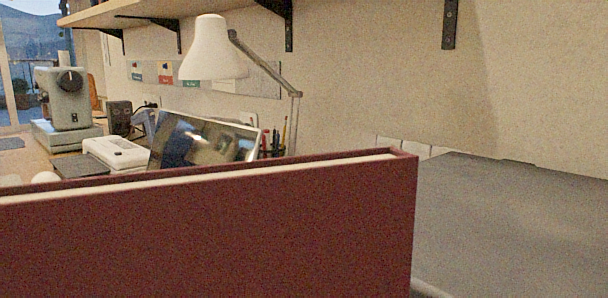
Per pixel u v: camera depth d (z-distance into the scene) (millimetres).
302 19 878
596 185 391
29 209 104
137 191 113
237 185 124
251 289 134
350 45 784
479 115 609
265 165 144
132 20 1376
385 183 146
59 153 1296
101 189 121
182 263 123
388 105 737
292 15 901
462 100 626
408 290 162
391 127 739
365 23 747
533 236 281
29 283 108
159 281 121
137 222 115
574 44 501
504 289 218
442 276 231
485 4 576
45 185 119
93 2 1373
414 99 692
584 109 504
